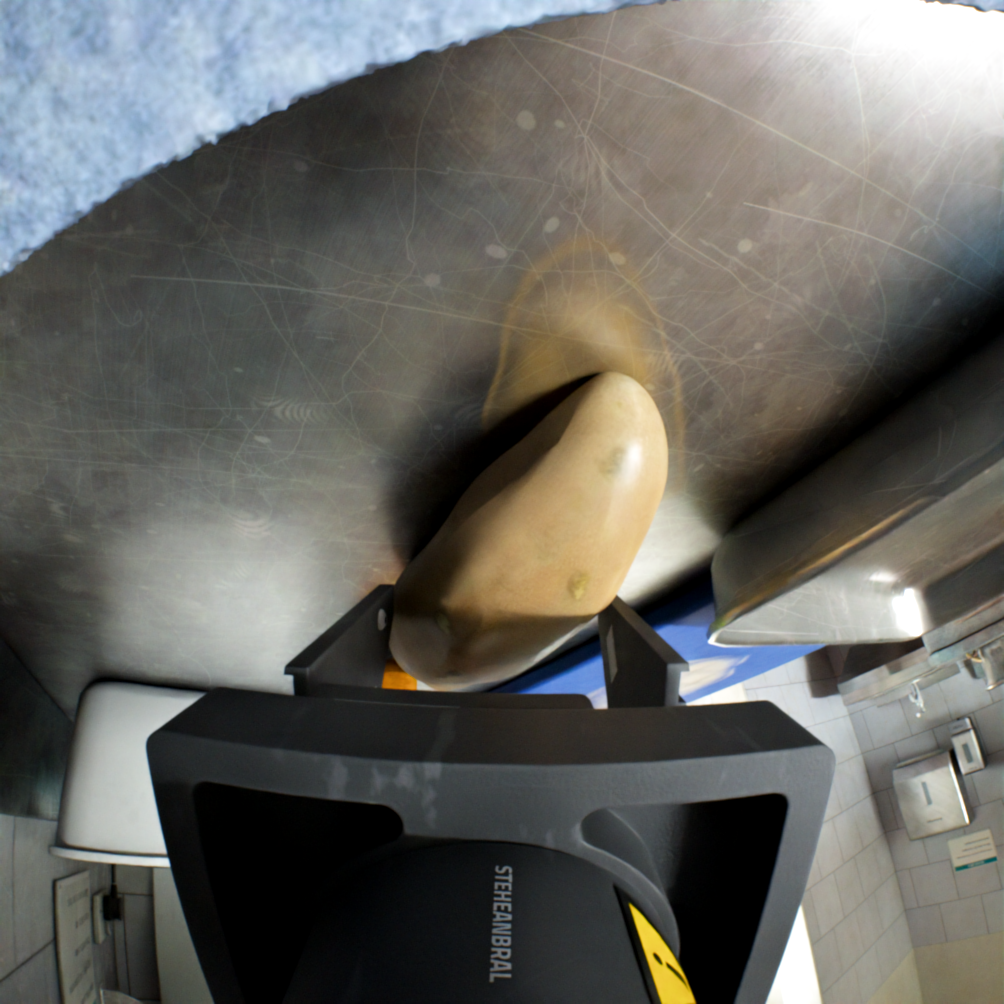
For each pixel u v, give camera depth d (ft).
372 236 0.310
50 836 1.119
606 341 0.417
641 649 0.382
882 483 0.513
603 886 0.191
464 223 0.314
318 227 0.297
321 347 0.375
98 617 0.691
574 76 0.245
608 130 0.274
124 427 0.396
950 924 4.819
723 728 0.238
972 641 4.424
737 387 0.486
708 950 0.258
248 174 0.258
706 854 0.256
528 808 0.206
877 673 6.097
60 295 0.282
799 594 0.894
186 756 0.199
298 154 0.256
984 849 4.879
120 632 0.746
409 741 0.222
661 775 0.209
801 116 0.270
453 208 0.304
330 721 0.234
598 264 0.355
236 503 0.513
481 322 0.383
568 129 0.271
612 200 0.314
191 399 0.389
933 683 6.269
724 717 0.251
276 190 0.271
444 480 0.539
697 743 0.224
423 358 0.403
